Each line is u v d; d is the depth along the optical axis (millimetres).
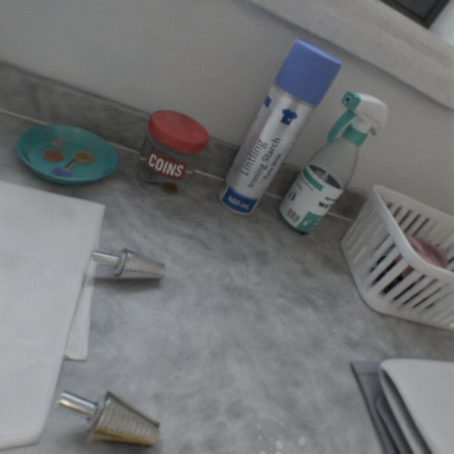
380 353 403
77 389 243
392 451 300
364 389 343
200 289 363
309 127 530
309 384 330
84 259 327
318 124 528
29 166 369
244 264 422
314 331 386
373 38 433
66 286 297
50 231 336
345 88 494
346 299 454
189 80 469
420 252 495
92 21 410
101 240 357
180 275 366
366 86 494
